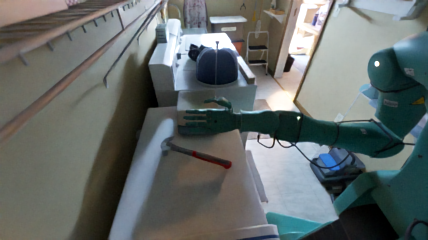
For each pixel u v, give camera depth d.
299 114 0.518
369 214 0.476
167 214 0.608
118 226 0.582
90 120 0.638
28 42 0.101
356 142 0.519
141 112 1.214
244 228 0.566
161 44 1.296
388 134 0.505
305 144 1.960
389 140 0.496
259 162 1.787
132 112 1.048
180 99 0.936
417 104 0.411
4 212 0.344
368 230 0.459
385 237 0.432
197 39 1.987
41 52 0.454
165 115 1.041
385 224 0.448
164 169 0.750
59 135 0.492
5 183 0.350
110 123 0.780
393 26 1.239
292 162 1.778
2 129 0.086
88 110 0.630
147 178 0.719
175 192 0.670
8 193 0.354
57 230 0.464
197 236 0.552
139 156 0.808
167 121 0.998
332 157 1.575
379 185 0.421
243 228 0.567
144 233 0.565
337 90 1.773
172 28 1.684
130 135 0.994
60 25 0.129
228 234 0.554
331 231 0.581
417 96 0.399
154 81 1.089
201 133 0.887
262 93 2.812
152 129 0.948
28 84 0.412
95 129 0.664
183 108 0.876
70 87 0.549
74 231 0.523
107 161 0.733
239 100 1.234
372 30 1.386
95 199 0.634
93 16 0.169
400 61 0.357
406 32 1.166
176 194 0.663
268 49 3.079
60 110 0.502
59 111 0.499
